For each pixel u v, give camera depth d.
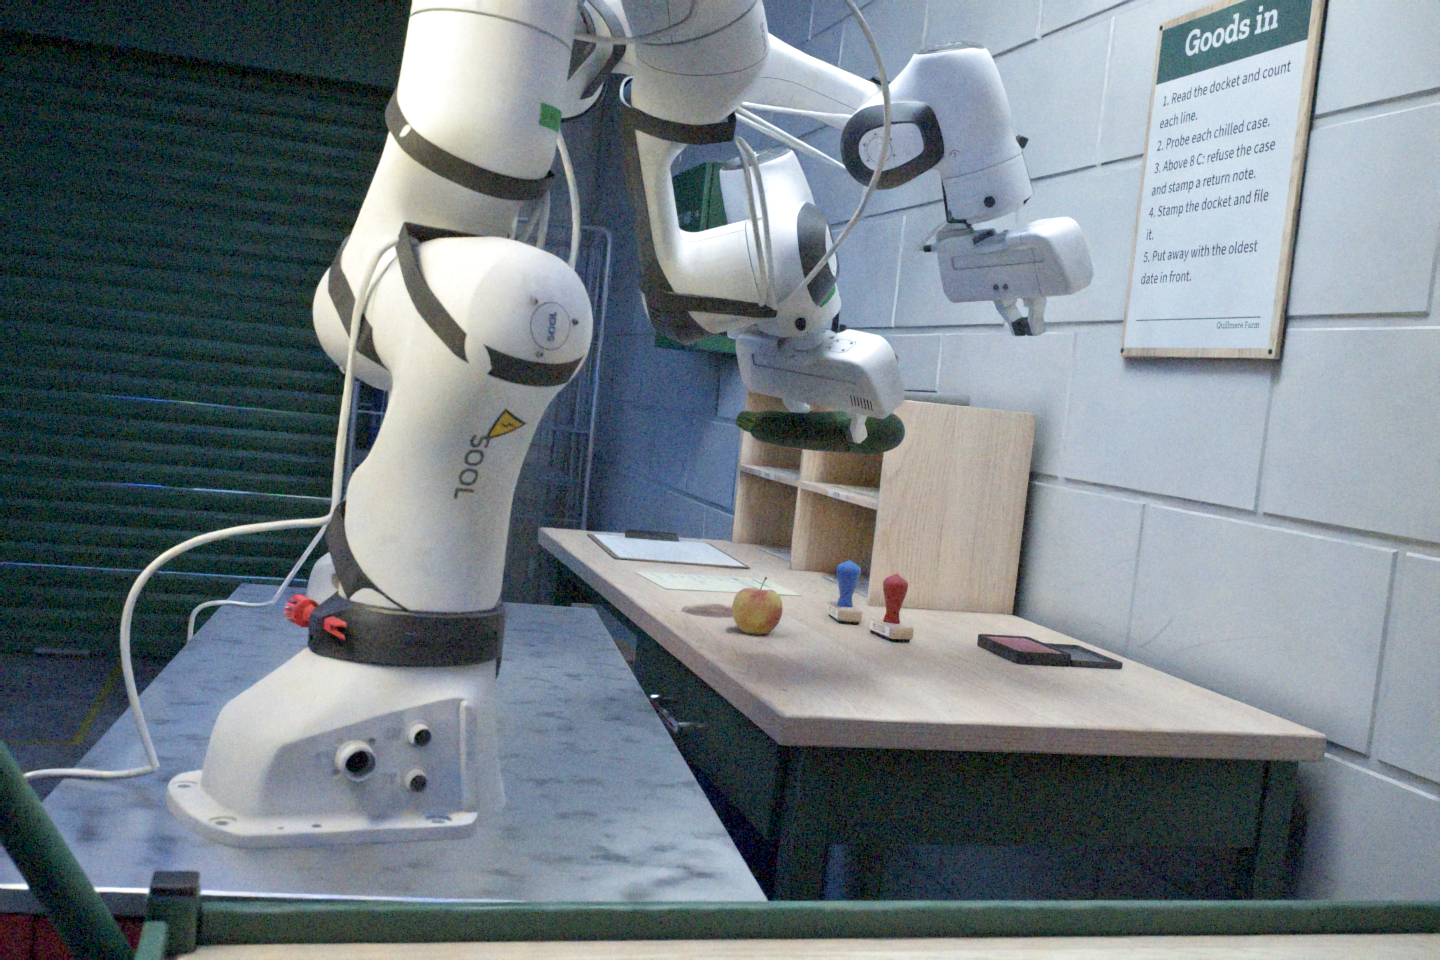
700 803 1.059
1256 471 1.651
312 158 5.369
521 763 1.117
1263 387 1.651
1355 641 1.478
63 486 5.201
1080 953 0.848
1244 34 1.718
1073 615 2.010
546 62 0.944
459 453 0.922
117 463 5.256
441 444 0.917
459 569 0.946
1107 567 1.936
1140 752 1.416
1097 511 1.970
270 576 5.430
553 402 5.721
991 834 1.408
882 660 1.637
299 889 0.813
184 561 5.338
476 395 0.894
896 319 2.692
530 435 0.956
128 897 0.789
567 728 1.241
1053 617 2.061
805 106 1.628
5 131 5.071
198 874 0.739
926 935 0.850
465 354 0.876
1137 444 1.890
